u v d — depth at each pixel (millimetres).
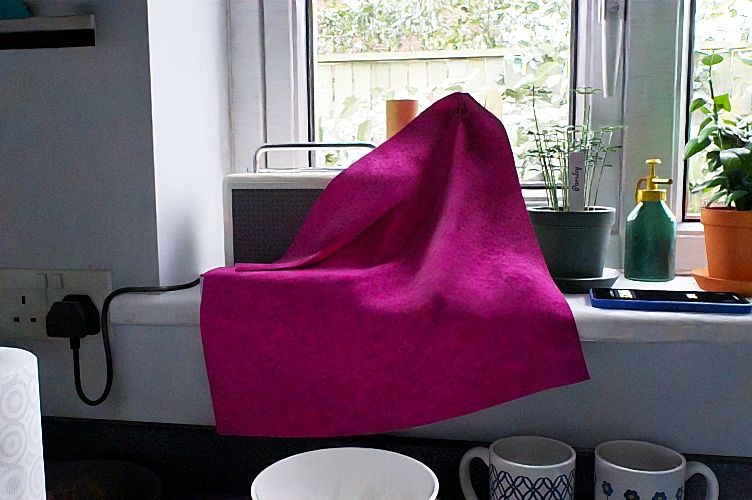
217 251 1001
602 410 765
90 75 823
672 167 943
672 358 747
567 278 812
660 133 940
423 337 750
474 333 740
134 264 840
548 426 777
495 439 789
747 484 730
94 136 830
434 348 751
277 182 879
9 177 855
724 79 4054
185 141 898
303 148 906
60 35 804
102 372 863
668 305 722
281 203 880
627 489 667
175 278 877
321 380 777
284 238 884
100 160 832
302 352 771
